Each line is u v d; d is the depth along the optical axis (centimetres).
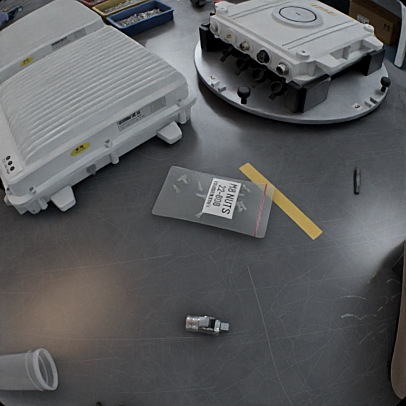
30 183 46.3
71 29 69.4
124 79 52.4
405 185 49.1
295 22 55.8
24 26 73.4
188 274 44.0
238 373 36.5
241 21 58.1
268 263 44.0
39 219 50.5
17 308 42.3
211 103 62.2
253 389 35.3
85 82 53.9
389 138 54.9
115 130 50.6
